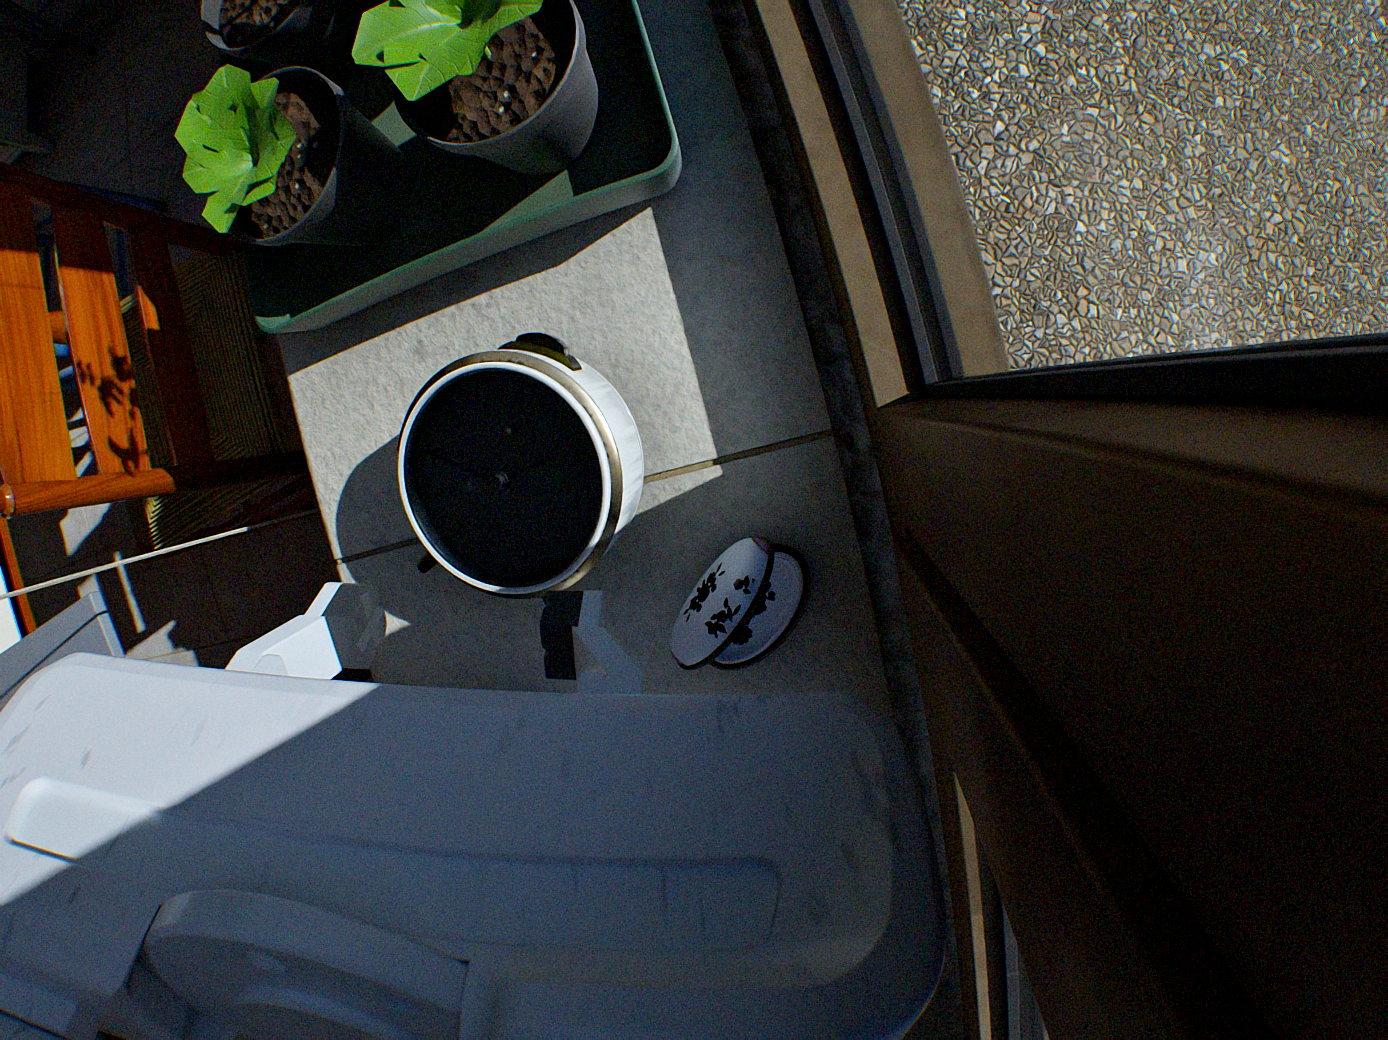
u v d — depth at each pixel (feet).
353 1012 0.245
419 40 0.584
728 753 0.382
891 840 0.311
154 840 0.295
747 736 0.393
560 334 0.903
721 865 0.325
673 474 0.913
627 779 0.363
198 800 0.317
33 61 4.392
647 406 0.898
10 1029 0.202
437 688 0.421
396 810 0.332
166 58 4.150
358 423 0.977
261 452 2.767
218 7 0.706
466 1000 0.244
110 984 0.216
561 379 0.723
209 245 2.505
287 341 0.979
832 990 0.234
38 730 0.334
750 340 0.862
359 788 0.342
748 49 0.863
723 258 0.851
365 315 0.948
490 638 0.993
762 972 0.254
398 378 0.954
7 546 2.416
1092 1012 0.187
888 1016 0.225
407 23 0.579
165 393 2.107
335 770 0.351
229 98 0.620
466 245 0.789
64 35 3.879
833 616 0.900
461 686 1.016
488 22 0.569
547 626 0.526
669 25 0.808
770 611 0.900
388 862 0.312
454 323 0.926
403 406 0.959
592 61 0.820
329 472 1.000
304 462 2.865
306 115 0.710
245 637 4.790
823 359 0.919
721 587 0.797
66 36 3.901
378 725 0.384
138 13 4.138
